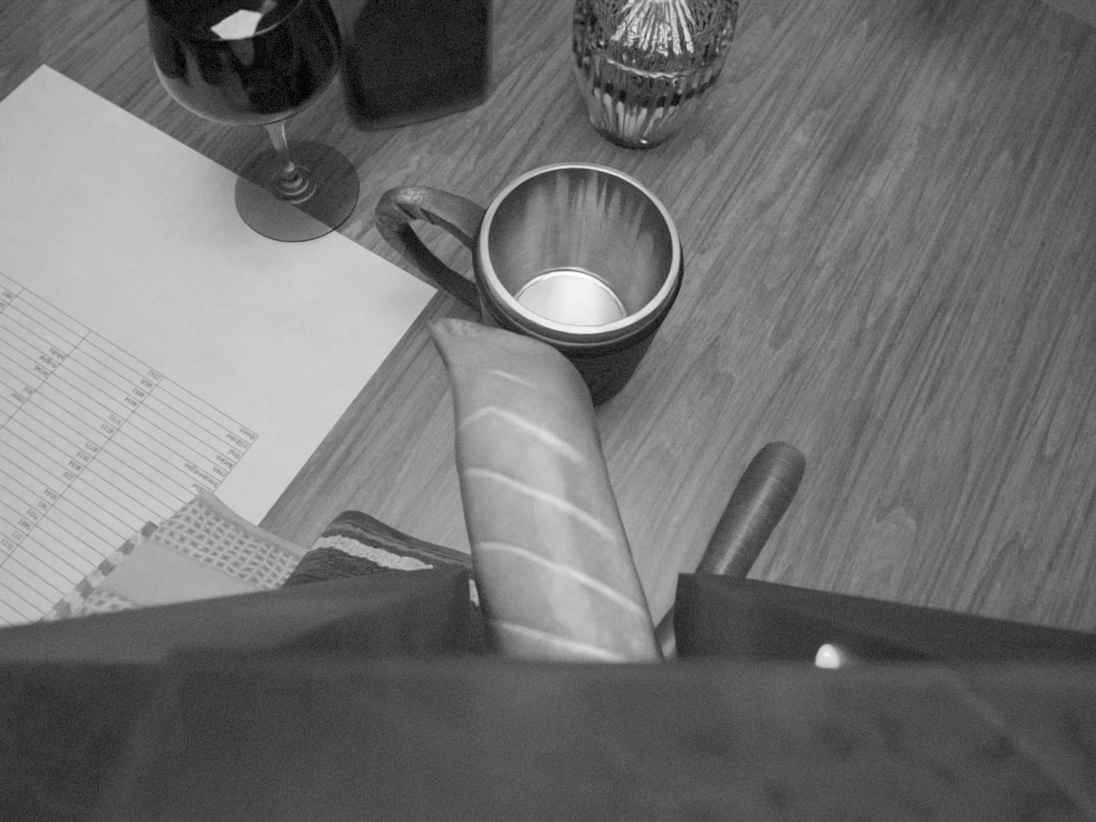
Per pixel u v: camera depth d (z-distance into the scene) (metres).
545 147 0.540
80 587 0.401
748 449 0.474
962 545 0.463
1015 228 0.543
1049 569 0.461
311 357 0.476
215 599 0.066
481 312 0.474
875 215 0.539
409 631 0.077
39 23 0.549
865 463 0.476
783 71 0.578
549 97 0.555
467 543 0.444
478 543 0.123
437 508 0.450
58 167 0.510
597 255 0.466
